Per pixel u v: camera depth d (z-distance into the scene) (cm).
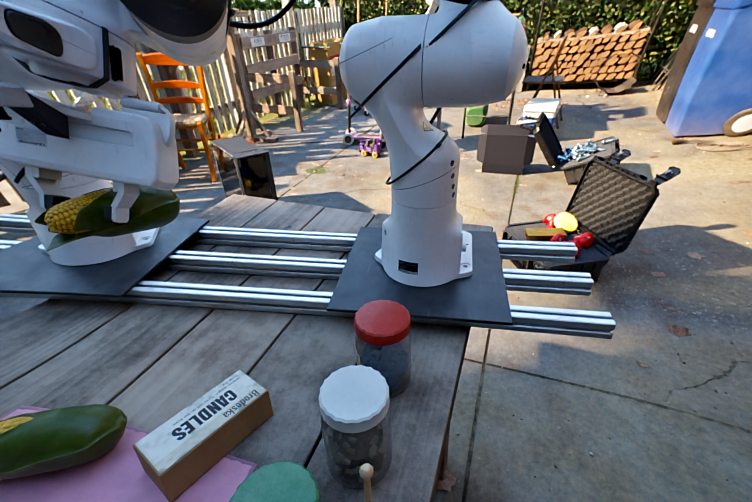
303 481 34.4
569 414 146.3
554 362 166.5
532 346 174.2
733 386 158.0
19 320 72.5
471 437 139.3
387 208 296.9
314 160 394.0
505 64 51.5
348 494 44.7
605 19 608.7
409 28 53.2
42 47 41.6
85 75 45.5
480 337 179.4
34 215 77.3
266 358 62.0
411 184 62.0
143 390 58.0
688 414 147.5
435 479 46.1
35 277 76.5
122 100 46.6
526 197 303.4
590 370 162.8
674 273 216.2
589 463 131.9
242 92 429.0
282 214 105.1
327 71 576.0
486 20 51.0
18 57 46.2
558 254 81.3
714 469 133.3
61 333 69.1
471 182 332.9
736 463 135.5
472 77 52.5
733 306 194.2
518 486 125.9
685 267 220.4
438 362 60.0
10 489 49.1
